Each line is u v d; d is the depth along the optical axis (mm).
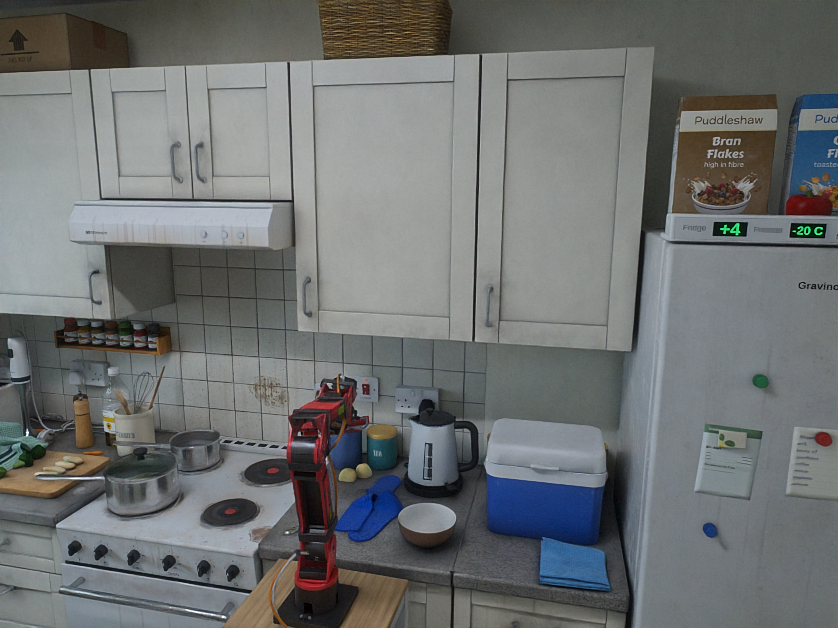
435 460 1777
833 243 1099
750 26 1608
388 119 1550
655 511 1260
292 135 1607
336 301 1674
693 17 1633
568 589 1378
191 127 1666
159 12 1961
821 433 1155
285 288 2044
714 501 1229
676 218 1148
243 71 1604
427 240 1586
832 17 1564
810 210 1192
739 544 1234
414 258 1603
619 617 1377
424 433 1777
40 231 1844
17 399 2187
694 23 1635
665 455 1234
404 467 1979
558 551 1490
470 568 1449
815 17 1572
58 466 1897
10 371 2300
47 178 1805
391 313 1646
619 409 1872
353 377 2050
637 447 1426
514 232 1533
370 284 1643
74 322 2216
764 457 1192
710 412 1198
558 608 1406
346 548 1526
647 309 1382
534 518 1563
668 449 1230
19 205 1844
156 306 2043
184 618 1618
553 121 1463
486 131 1495
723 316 1160
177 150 1688
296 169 1622
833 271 1105
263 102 1615
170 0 1946
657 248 1287
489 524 1607
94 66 1828
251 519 1684
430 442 1773
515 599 1426
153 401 2073
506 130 1491
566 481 1520
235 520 1670
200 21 1937
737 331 1160
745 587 1248
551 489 1535
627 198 1452
